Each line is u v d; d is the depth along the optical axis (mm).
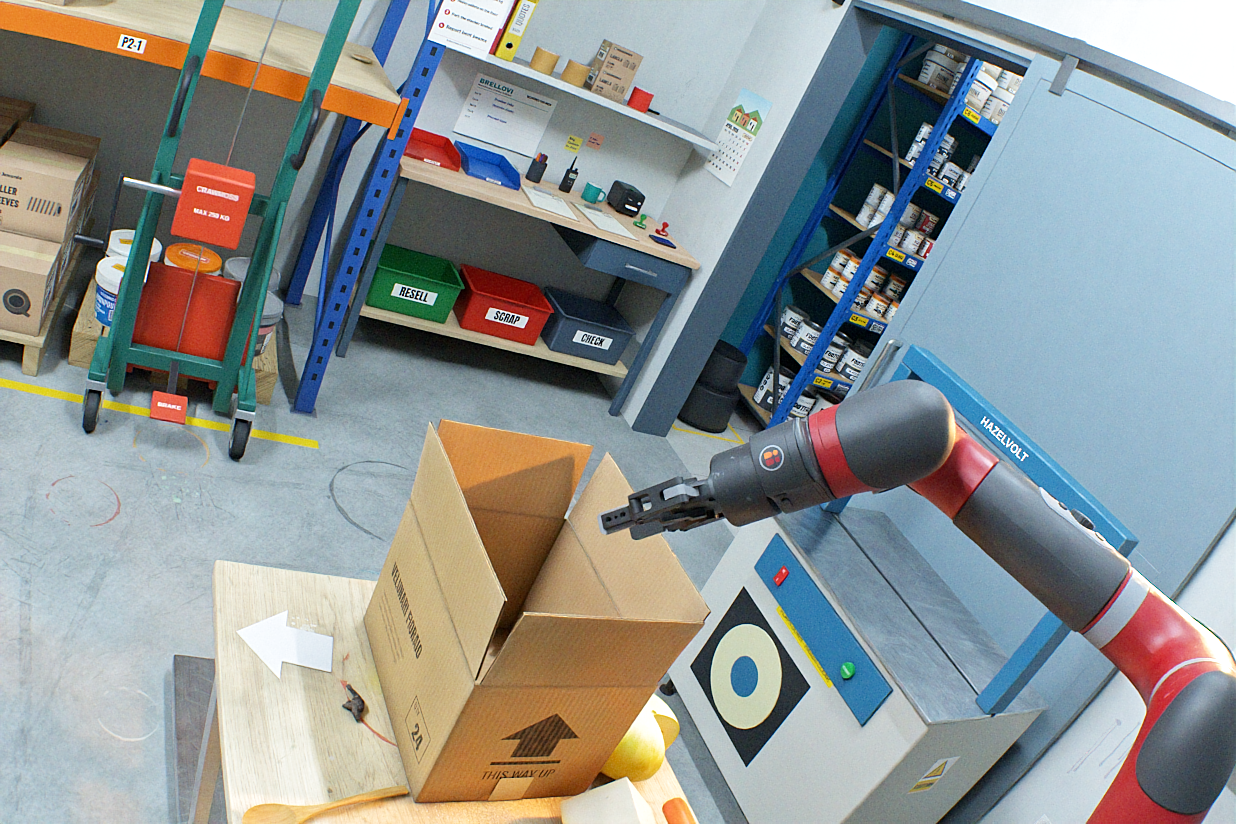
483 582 912
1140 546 2069
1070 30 2542
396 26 3459
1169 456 2041
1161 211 2151
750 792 2298
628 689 1028
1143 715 1990
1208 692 604
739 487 815
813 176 4803
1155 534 2036
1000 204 2677
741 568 2532
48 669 1780
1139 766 623
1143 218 2203
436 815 1008
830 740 2101
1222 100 2030
